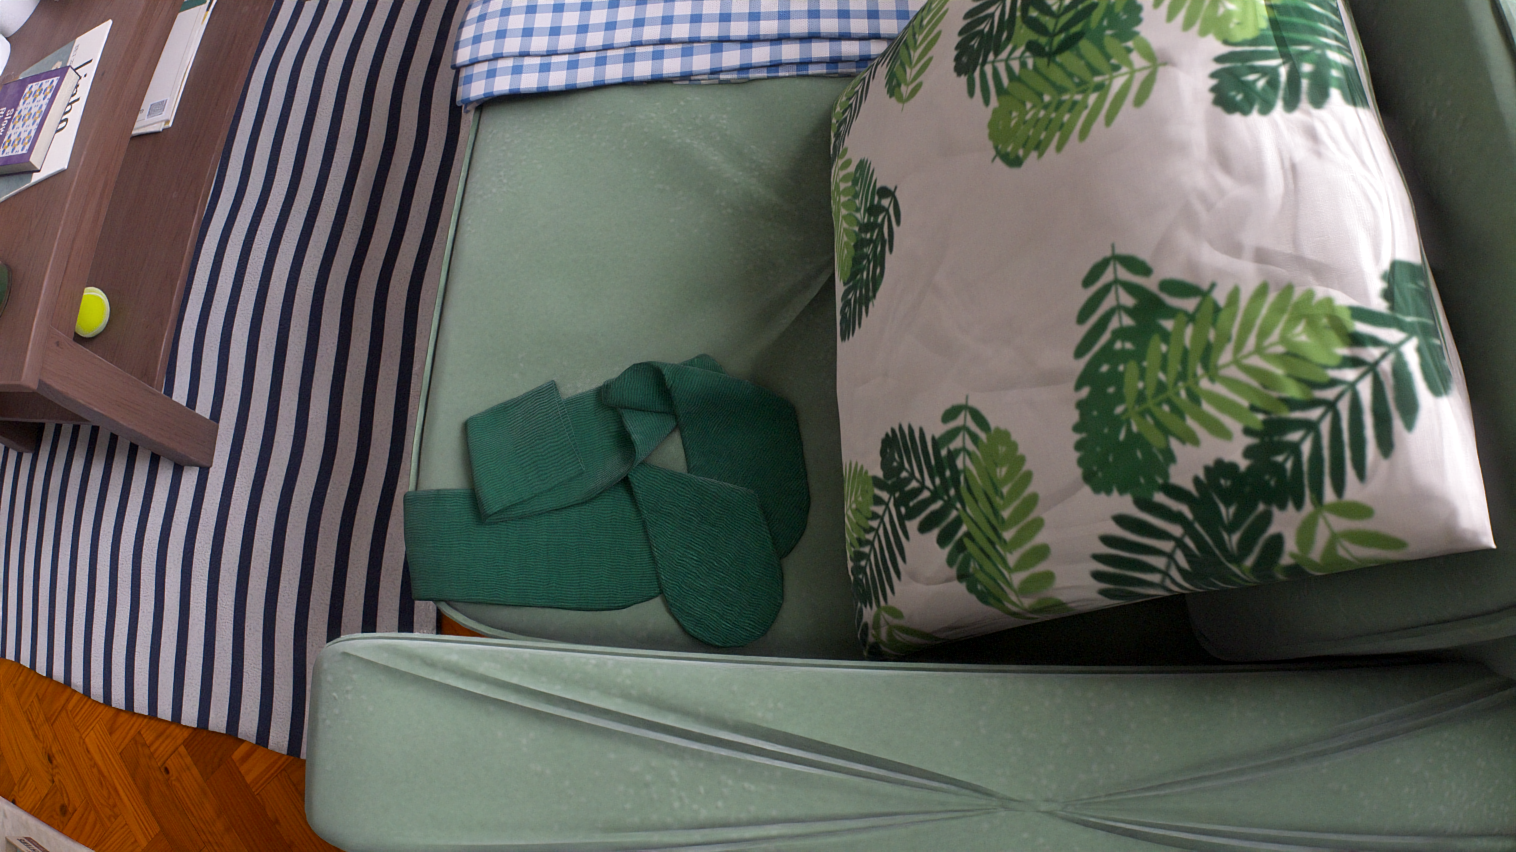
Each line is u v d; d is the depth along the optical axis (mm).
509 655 527
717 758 501
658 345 740
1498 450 344
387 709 524
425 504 720
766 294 746
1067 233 453
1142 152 420
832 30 778
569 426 714
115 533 1198
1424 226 396
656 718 509
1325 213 368
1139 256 418
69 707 1138
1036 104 472
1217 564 411
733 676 516
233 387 1241
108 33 926
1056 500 467
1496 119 342
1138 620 657
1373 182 366
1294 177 376
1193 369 402
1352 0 432
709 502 689
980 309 506
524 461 709
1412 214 369
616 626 690
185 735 1118
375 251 1277
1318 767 468
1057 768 485
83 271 943
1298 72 389
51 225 851
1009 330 487
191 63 1252
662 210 771
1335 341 362
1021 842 478
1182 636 655
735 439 713
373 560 1155
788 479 698
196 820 1085
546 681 522
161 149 1213
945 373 526
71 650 1149
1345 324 361
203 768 1105
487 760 514
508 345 748
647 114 786
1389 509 344
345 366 1234
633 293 749
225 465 1210
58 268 853
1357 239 362
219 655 1135
